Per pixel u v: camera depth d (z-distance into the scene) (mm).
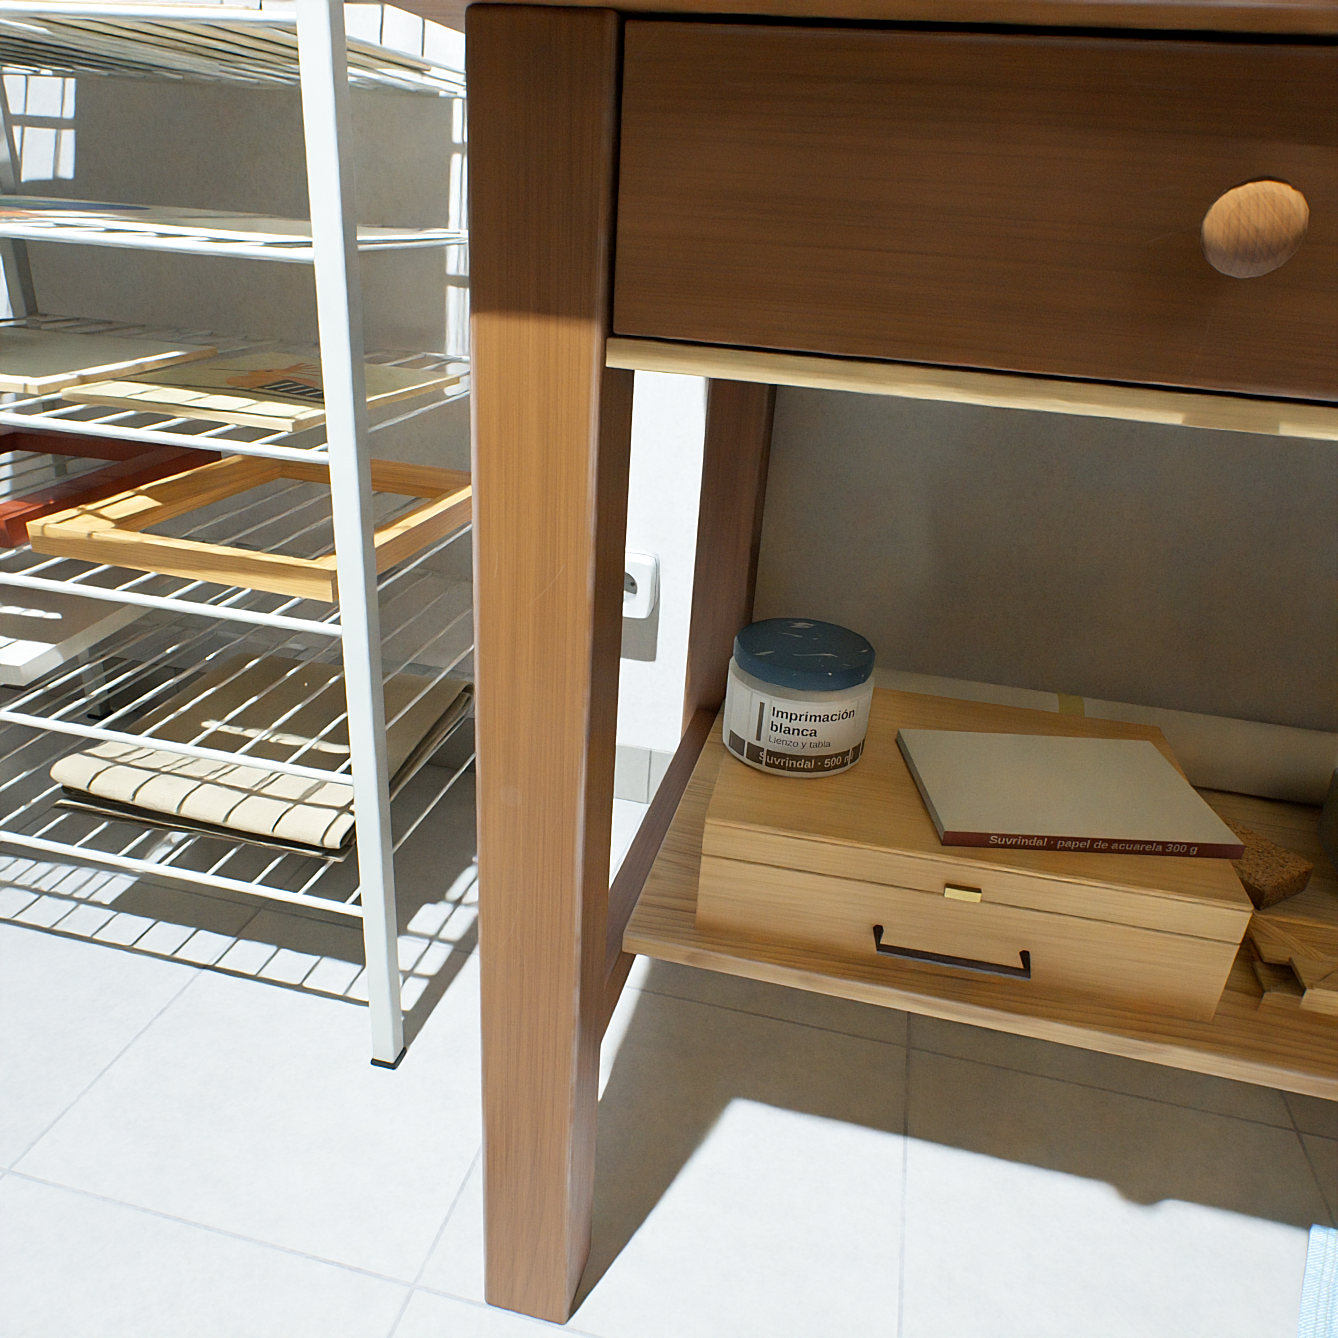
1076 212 372
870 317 402
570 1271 677
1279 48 340
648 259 412
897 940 728
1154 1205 809
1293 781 957
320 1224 750
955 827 705
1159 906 677
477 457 457
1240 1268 765
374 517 1230
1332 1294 740
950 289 391
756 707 761
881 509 1087
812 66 373
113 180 1137
